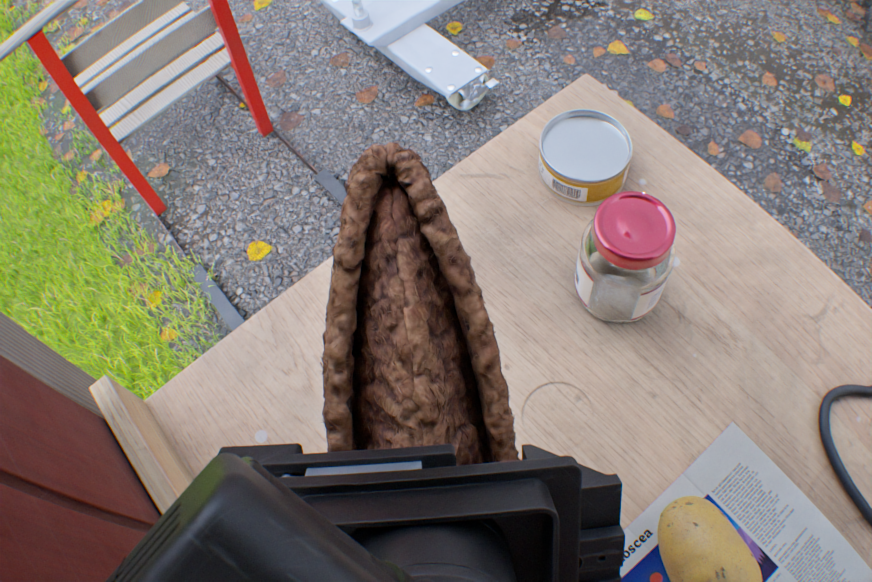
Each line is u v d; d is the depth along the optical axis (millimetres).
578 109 629
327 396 280
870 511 459
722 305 569
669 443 522
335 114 1769
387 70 1823
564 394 551
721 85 1688
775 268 579
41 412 394
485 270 610
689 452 517
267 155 1733
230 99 1845
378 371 277
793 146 1579
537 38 1822
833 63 1699
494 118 1705
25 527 271
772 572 462
